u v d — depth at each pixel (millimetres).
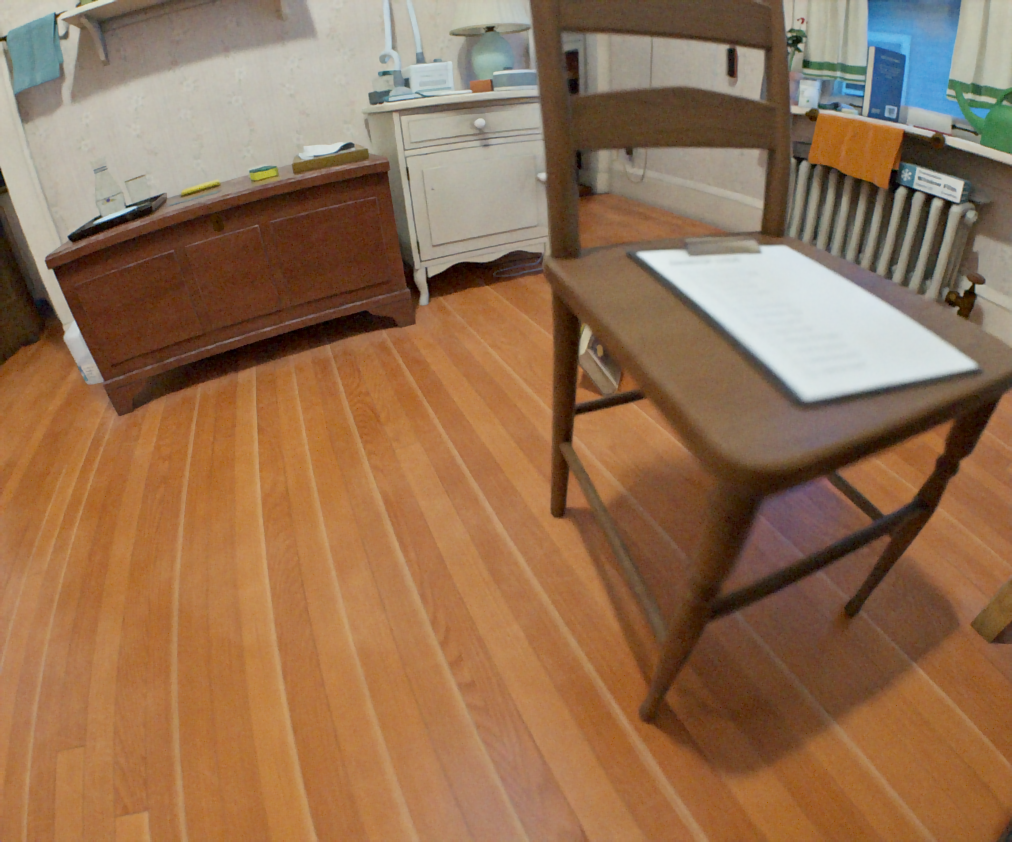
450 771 506
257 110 1362
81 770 464
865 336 353
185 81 1208
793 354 335
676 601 671
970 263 1151
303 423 1101
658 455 927
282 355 1392
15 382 1518
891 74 1066
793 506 786
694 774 473
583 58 2417
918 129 1000
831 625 596
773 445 265
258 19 1196
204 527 850
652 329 386
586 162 2798
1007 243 1009
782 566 692
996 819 315
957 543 658
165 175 1340
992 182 975
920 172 1061
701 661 590
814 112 1282
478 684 598
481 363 1252
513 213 1519
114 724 529
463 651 639
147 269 1056
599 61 2346
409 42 1430
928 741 428
